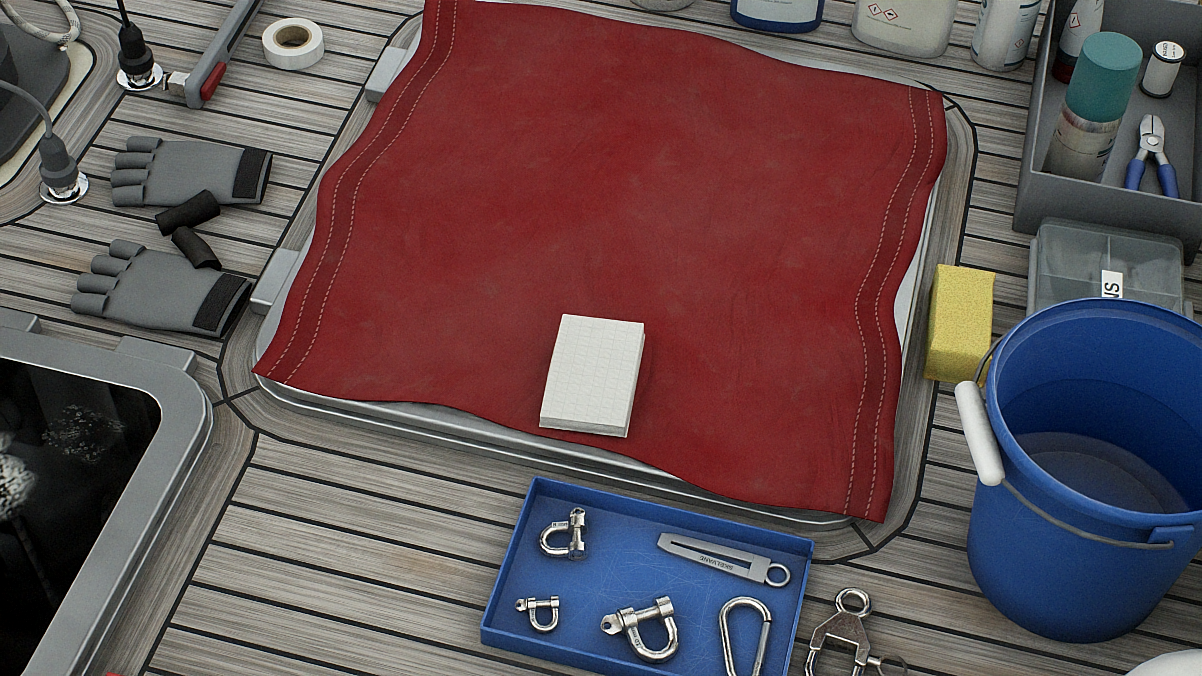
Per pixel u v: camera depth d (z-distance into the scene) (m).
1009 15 1.683
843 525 1.358
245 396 1.436
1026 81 1.732
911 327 1.490
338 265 1.494
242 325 1.488
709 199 1.564
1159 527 1.126
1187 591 1.330
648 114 1.639
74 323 1.485
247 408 1.427
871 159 1.577
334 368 1.417
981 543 1.291
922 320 1.512
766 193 1.570
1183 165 1.651
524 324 1.457
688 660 1.276
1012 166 1.648
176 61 1.720
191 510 1.358
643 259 1.511
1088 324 1.265
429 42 1.699
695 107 1.648
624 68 1.683
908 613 1.311
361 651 1.277
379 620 1.295
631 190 1.569
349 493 1.372
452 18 1.726
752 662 1.276
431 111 1.633
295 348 1.431
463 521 1.357
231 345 1.473
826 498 1.342
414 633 1.288
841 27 1.782
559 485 1.356
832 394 1.397
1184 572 1.342
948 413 1.442
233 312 1.495
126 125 1.655
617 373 1.388
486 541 1.345
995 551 1.268
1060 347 1.278
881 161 1.576
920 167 1.585
